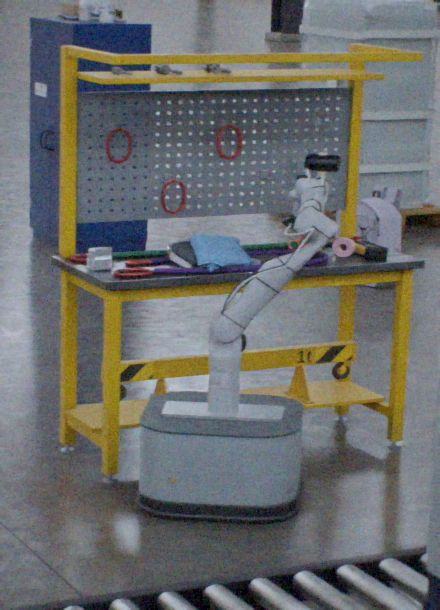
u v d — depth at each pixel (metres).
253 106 5.774
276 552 4.899
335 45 10.140
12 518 5.123
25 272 8.691
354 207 6.024
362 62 5.895
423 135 10.158
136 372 5.625
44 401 6.375
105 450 5.438
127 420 5.618
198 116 5.698
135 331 7.498
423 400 6.515
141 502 5.204
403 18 9.907
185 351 7.170
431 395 6.588
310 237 5.105
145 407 5.324
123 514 5.182
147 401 5.847
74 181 5.559
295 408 5.354
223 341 5.172
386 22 9.866
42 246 9.393
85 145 5.556
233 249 5.487
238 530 5.069
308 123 5.878
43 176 9.411
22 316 7.728
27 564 4.761
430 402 6.490
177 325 7.629
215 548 4.919
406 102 10.053
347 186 5.996
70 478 5.503
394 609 3.902
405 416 6.296
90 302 8.046
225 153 5.774
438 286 8.600
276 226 10.197
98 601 3.891
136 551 4.880
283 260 5.130
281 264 5.122
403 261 5.694
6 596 4.533
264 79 5.536
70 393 5.717
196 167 5.741
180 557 4.842
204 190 5.775
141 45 9.022
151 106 5.619
